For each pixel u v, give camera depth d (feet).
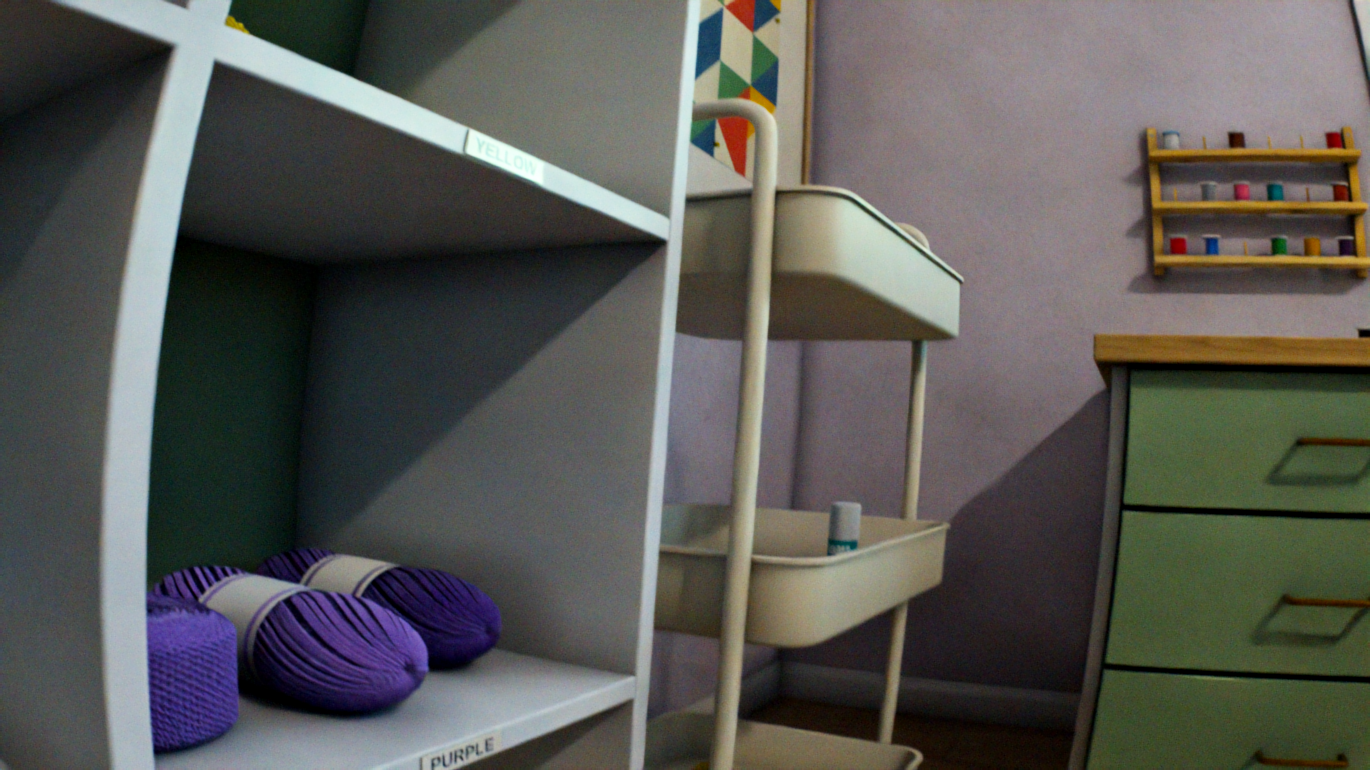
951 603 5.411
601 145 2.064
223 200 1.676
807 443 5.937
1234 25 4.908
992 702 5.178
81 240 0.949
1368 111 4.509
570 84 2.125
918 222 5.754
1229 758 2.799
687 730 3.500
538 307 2.090
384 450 2.258
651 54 2.033
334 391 2.360
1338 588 2.718
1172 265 4.918
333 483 2.331
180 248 2.044
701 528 3.564
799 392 5.975
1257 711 2.783
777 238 2.119
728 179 4.830
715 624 2.090
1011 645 5.214
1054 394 5.278
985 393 5.466
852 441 5.807
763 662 5.619
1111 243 5.200
